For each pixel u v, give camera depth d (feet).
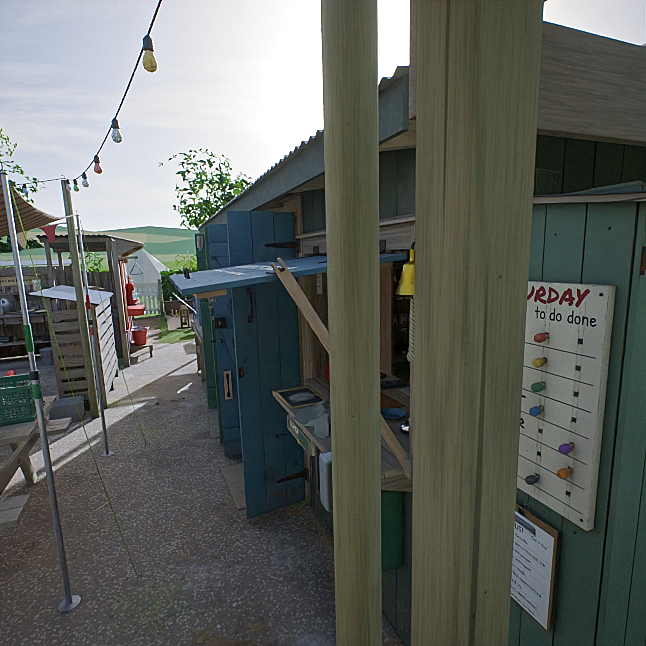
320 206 7.107
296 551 7.645
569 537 3.481
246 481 8.375
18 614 6.446
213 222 14.213
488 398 1.119
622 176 4.870
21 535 8.323
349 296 1.768
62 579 6.507
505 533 1.227
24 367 21.884
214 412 14.683
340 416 1.892
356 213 1.712
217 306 10.576
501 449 1.168
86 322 13.951
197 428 13.337
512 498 1.216
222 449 11.818
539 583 3.720
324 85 1.708
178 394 16.761
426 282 1.179
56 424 10.374
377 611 2.081
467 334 1.058
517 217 1.065
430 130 1.102
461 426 1.102
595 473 3.167
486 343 1.087
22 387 7.880
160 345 26.524
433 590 1.288
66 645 5.900
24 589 6.938
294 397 7.404
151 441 12.477
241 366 7.987
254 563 7.376
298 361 8.597
